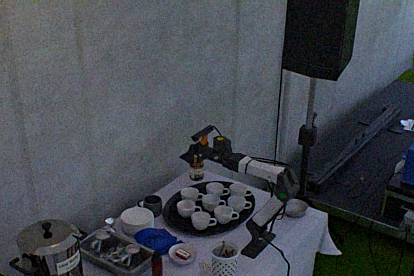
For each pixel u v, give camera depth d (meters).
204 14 3.112
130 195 3.062
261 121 4.040
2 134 2.269
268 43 3.785
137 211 2.746
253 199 2.925
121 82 2.737
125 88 2.771
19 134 2.344
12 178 2.376
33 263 2.075
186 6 2.962
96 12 2.470
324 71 2.807
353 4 2.750
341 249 3.788
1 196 2.355
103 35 2.547
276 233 2.711
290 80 4.049
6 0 2.109
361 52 5.212
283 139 4.275
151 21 2.788
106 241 2.525
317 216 2.832
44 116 2.420
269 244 2.639
